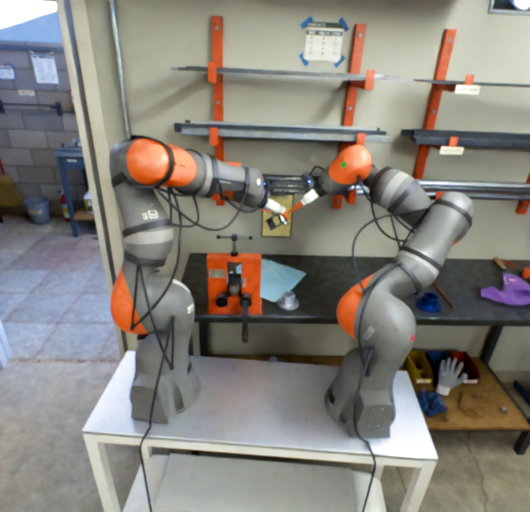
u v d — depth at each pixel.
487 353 2.368
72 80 1.637
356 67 1.622
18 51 3.890
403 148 1.819
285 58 1.624
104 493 1.374
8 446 2.002
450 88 1.545
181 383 1.281
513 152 1.846
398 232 2.025
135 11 1.528
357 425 1.207
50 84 4.040
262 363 1.520
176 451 2.018
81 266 3.674
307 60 1.630
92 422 1.247
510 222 2.020
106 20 1.539
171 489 1.586
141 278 1.073
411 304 1.674
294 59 1.627
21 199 4.548
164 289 1.145
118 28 1.553
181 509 1.519
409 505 1.305
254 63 1.629
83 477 1.875
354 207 1.950
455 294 1.762
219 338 2.314
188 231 1.980
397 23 1.579
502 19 1.585
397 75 1.670
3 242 4.045
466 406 2.056
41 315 2.983
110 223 1.937
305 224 1.985
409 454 1.195
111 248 2.003
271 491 1.597
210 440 1.208
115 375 1.431
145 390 1.195
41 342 2.712
